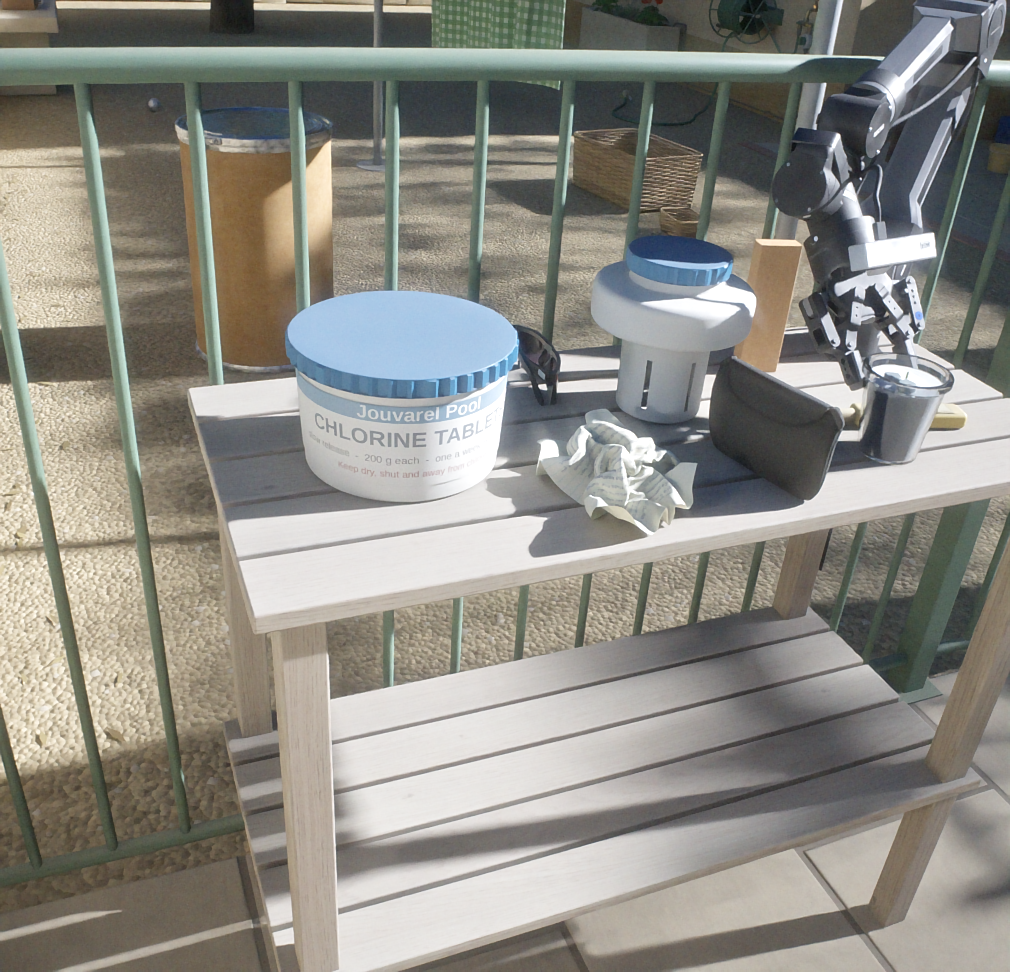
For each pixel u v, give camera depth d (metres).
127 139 5.250
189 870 1.493
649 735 1.372
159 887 1.464
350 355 0.881
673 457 0.972
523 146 5.649
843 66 1.214
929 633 1.858
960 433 1.124
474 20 2.680
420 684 1.430
